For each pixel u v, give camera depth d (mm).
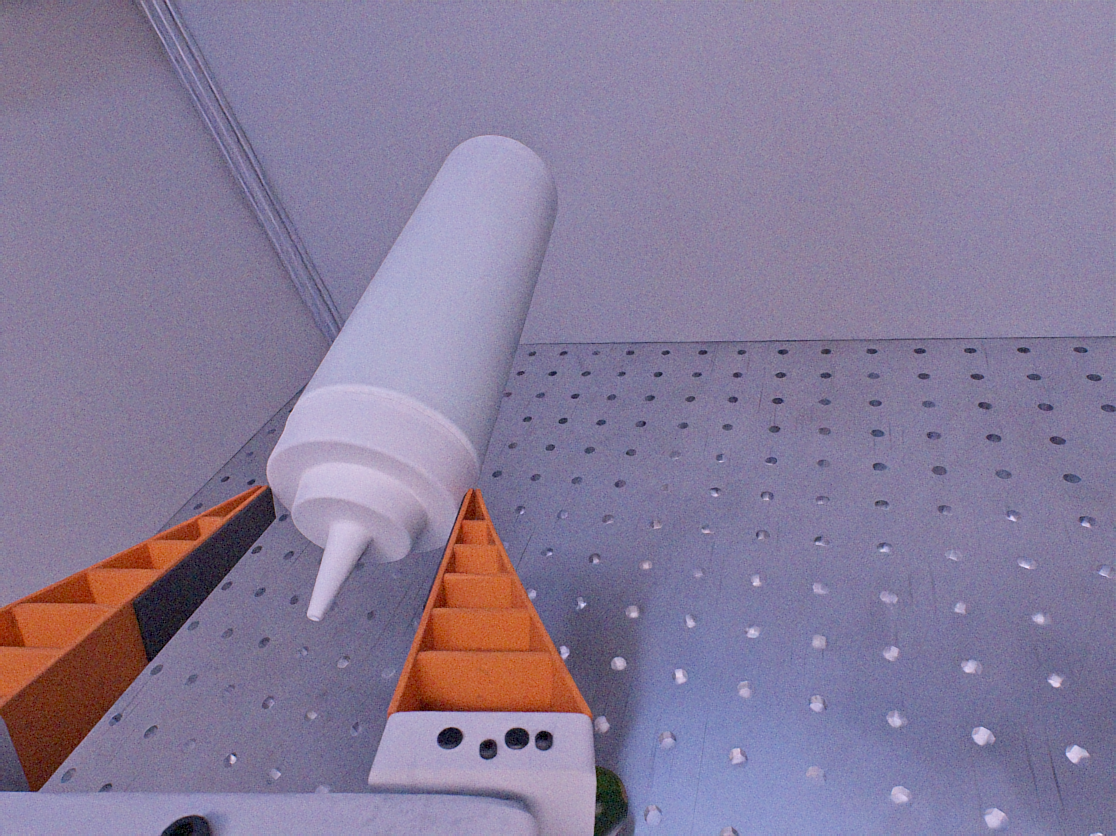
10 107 604
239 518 185
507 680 125
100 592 152
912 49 538
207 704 548
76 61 656
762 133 620
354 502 181
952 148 578
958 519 520
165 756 517
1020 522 504
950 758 388
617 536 590
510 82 664
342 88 730
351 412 185
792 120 604
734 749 422
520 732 103
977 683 418
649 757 429
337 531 189
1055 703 399
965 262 643
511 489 675
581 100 654
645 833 395
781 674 453
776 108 601
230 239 837
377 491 185
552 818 101
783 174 640
